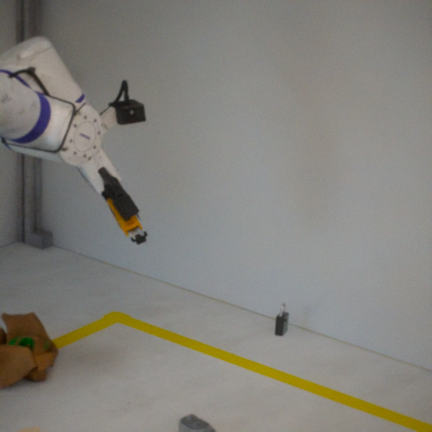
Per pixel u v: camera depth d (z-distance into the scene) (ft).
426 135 6.727
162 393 6.688
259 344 7.386
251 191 7.609
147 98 7.934
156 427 6.310
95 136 5.743
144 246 8.326
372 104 6.888
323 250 7.387
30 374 6.675
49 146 5.609
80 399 6.570
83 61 8.201
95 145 5.763
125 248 8.447
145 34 7.793
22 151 5.794
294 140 7.295
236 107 7.499
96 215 8.536
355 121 6.989
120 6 7.859
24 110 5.391
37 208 8.837
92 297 7.976
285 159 7.375
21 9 8.264
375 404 6.688
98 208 8.504
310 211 7.367
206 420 6.411
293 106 7.230
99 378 6.828
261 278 7.755
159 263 8.282
